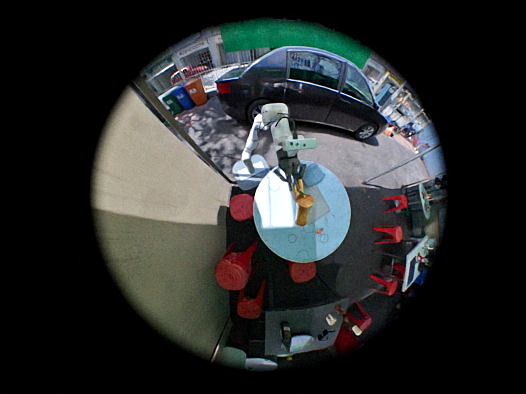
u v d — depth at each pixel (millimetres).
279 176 313
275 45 1031
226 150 1650
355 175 1524
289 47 485
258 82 917
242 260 705
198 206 726
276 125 273
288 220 614
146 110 185
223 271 604
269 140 1702
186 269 459
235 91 1029
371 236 1205
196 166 674
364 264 1074
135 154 198
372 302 778
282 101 1212
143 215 256
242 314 607
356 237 1221
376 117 1045
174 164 443
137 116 153
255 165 1203
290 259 546
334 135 1799
